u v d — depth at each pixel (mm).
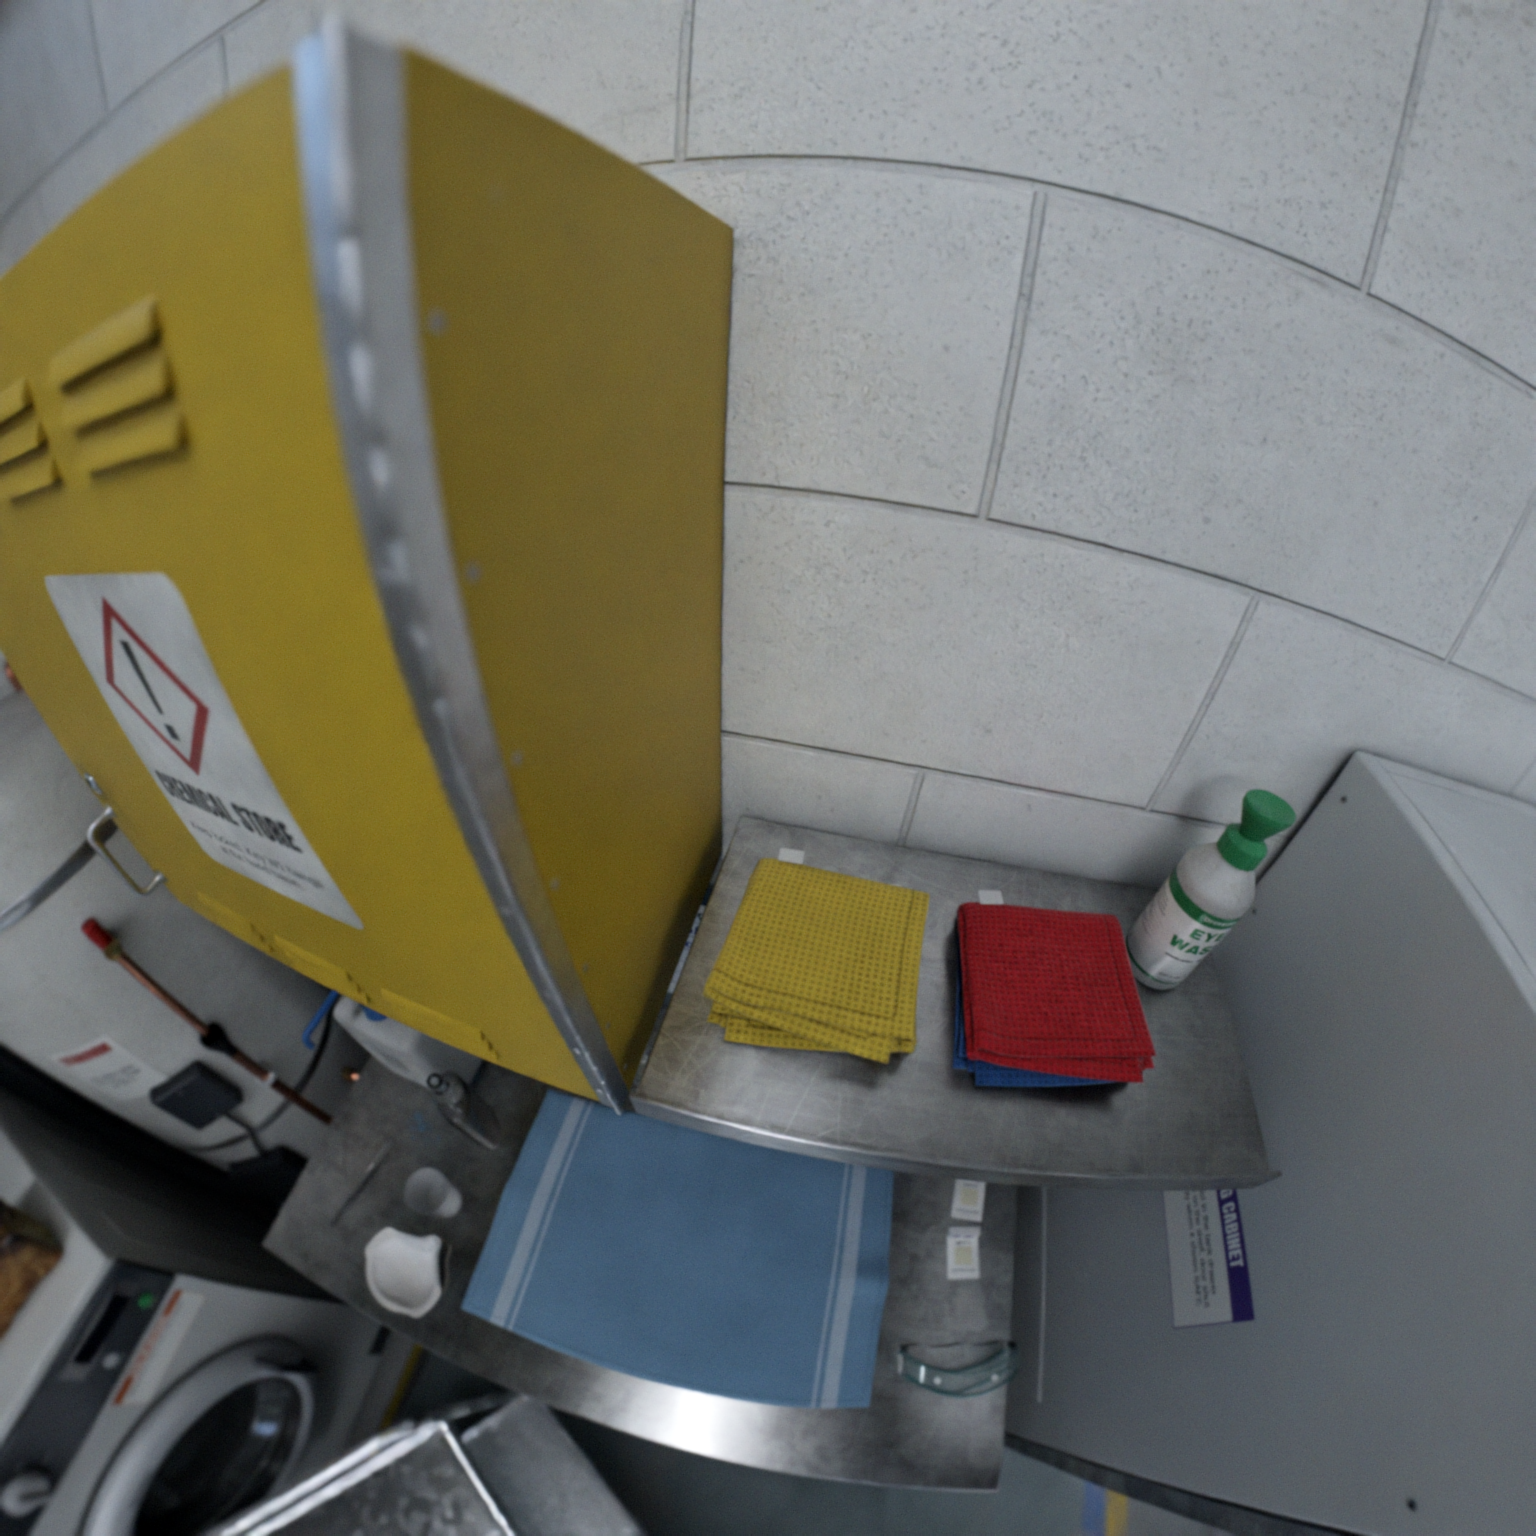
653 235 196
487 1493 427
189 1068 587
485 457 150
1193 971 459
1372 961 322
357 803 213
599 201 153
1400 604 310
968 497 362
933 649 440
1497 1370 109
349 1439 676
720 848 618
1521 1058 176
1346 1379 188
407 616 138
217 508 132
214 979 642
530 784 221
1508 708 318
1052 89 188
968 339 298
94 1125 677
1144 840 509
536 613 201
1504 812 330
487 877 219
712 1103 363
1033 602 398
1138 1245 489
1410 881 301
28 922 364
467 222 106
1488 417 209
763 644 468
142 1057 522
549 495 190
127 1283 355
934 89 203
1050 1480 800
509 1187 708
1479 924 232
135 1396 306
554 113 232
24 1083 541
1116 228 232
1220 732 422
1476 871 267
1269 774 433
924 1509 773
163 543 145
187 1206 716
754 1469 855
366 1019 684
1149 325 263
